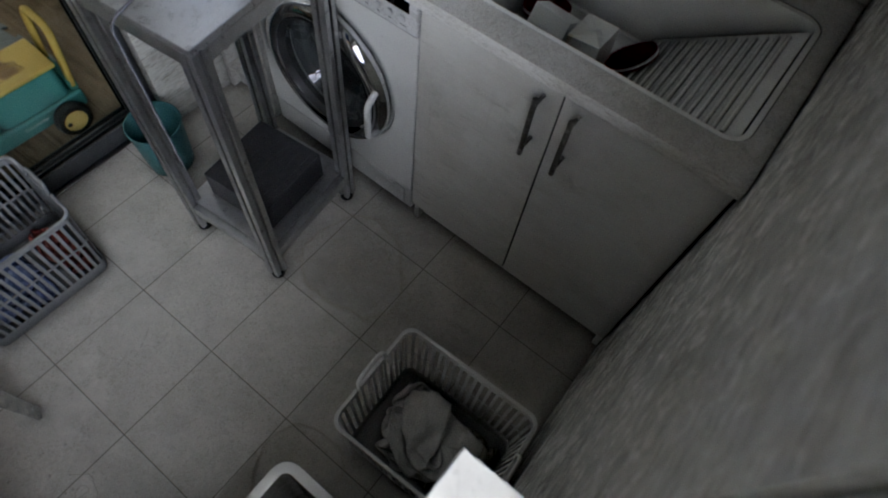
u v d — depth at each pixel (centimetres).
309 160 171.0
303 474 116.0
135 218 186.4
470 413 160.8
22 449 151.7
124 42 175.5
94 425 155.7
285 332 171.4
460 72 125.9
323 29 132.0
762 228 64.1
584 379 139.8
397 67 143.3
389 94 155.5
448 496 55.6
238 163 128.6
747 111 105.6
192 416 158.4
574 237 140.9
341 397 163.3
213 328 170.6
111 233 183.3
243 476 152.0
